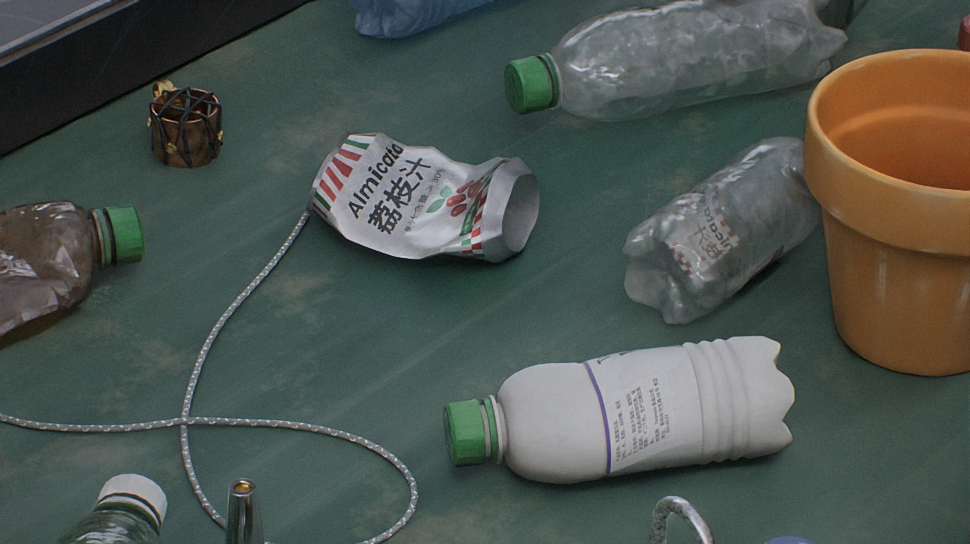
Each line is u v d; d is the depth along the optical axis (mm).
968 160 1438
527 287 1464
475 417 1306
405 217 1490
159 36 1617
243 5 1665
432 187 1508
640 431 1300
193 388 1380
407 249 1469
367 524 1299
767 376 1312
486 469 1335
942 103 1434
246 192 1535
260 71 1646
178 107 1547
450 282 1467
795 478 1335
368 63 1657
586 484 1327
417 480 1327
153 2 1601
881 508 1317
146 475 1325
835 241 1382
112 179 1543
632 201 1537
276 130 1591
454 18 1705
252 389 1384
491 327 1433
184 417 1358
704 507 1315
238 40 1676
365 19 1701
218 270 1471
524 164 1501
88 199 1526
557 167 1564
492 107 1617
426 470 1333
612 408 1300
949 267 1345
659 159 1574
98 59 1584
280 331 1426
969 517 1313
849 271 1382
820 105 1386
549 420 1295
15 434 1349
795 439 1360
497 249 1464
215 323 1431
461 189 1504
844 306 1404
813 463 1345
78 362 1400
